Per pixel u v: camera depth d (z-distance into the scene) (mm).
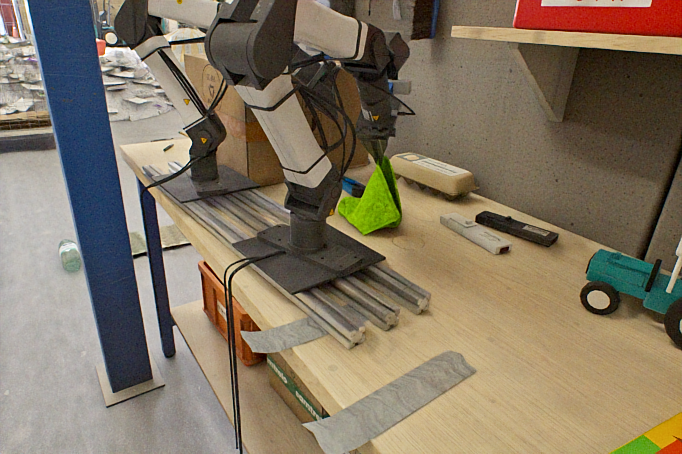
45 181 3577
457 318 700
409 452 479
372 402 537
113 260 1456
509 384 576
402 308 718
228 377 1467
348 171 1347
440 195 1194
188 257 2572
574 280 821
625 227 921
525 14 783
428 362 604
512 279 815
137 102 5652
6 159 4037
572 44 699
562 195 1019
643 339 672
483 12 1091
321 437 478
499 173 1146
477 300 748
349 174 1322
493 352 631
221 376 1469
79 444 1447
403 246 915
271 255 764
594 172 950
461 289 777
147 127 5344
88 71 1231
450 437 499
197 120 1007
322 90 999
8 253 2528
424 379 575
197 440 1479
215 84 1194
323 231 771
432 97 1280
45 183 3538
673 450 471
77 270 2396
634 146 877
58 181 3590
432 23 1198
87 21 1190
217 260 836
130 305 1545
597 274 730
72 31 1179
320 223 758
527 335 669
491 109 1127
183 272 2422
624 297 775
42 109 5163
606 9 677
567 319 710
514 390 567
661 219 865
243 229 956
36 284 2261
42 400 1601
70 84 1219
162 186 1061
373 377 577
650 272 692
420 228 998
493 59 1094
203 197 1013
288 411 1351
